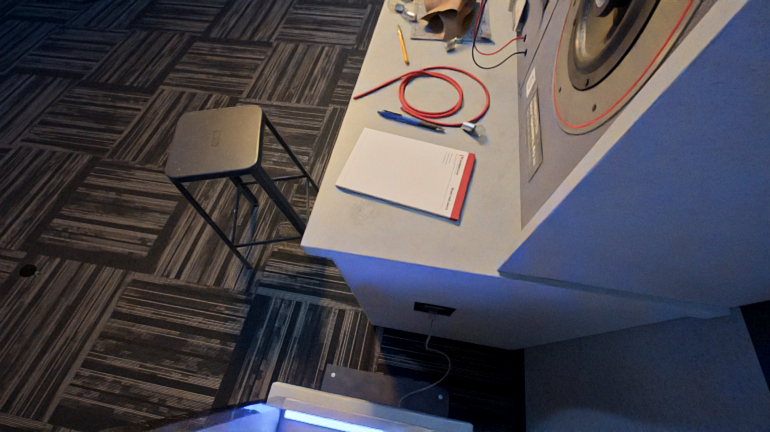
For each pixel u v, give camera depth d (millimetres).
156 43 2252
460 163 519
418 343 1223
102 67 2132
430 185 499
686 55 146
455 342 1222
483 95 609
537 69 475
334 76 2022
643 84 217
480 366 1178
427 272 468
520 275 432
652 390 523
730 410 397
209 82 2025
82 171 1691
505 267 417
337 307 1300
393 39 706
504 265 411
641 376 551
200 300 1329
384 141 547
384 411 560
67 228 1519
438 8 674
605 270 367
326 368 1184
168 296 1341
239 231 1486
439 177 506
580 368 743
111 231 1504
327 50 2159
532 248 349
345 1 2462
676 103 161
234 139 905
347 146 555
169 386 1173
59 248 1467
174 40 2264
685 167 200
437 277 513
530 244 341
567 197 252
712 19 134
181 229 1500
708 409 425
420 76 642
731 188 209
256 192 1593
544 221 292
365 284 650
